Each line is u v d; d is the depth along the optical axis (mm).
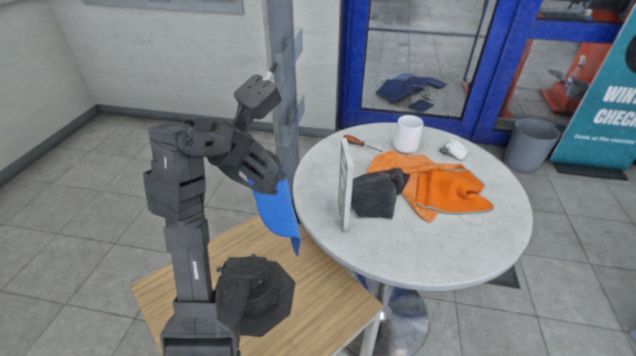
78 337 1373
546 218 1882
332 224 866
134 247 1715
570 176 2157
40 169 2179
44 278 1577
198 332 457
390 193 908
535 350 1345
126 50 2324
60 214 1883
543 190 2056
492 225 867
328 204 921
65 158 2268
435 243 822
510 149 2173
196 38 2173
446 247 813
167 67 2348
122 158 2272
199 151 389
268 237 1014
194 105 2508
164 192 394
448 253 800
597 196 2019
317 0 1895
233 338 464
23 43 2080
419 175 996
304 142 2426
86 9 2190
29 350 1334
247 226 1046
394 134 1183
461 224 869
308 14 1951
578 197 2011
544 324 1425
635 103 1915
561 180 2127
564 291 1542
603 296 1524
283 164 1652
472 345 1358
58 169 2180
